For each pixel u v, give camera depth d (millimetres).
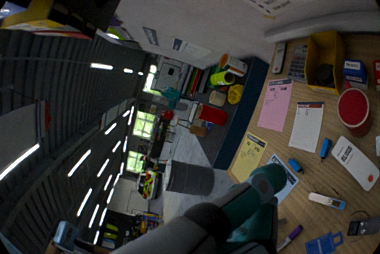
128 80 8381
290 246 238
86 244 327
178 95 4921
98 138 5882
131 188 12582
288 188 343
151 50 2008
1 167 405
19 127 715
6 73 635
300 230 231
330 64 261
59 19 177
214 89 1453
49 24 156
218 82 1165
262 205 72
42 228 1476
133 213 9013
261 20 429
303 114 361
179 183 2383
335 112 250
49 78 1817
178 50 1530
